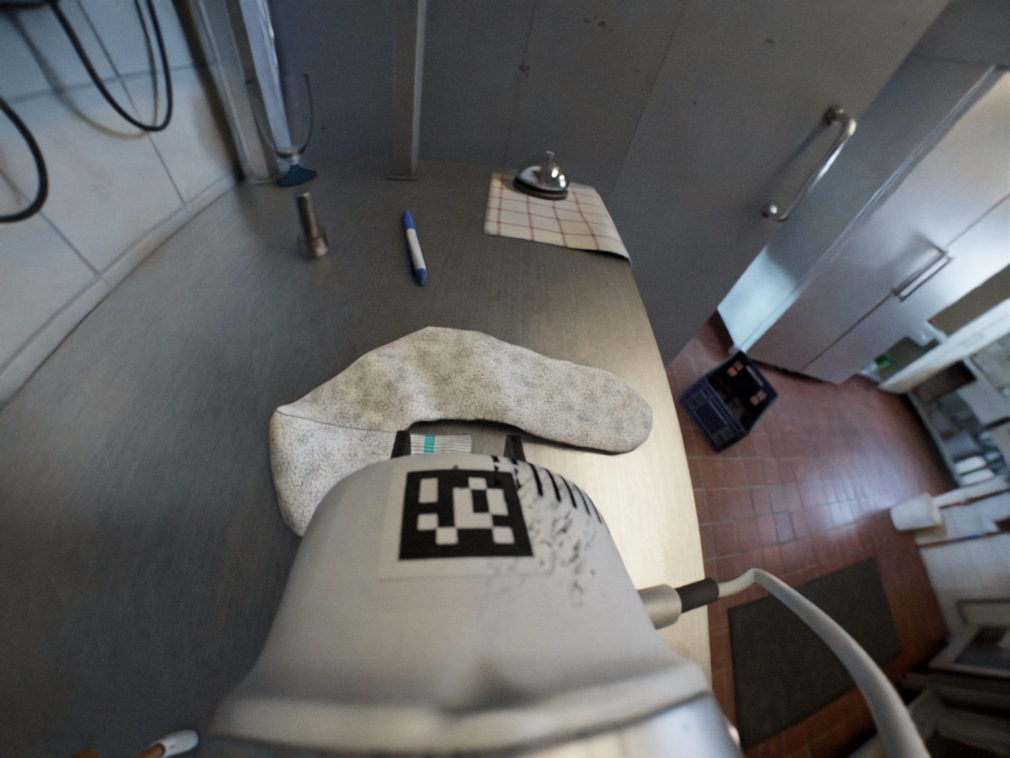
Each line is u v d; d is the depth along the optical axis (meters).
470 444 0.178
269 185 0.329
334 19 0.262
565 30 0.299
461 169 0.416
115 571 0.091
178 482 0.129
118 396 0.140
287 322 0.209
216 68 0.213
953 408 1.955
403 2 0.184
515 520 0.051
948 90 0.403
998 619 0.695
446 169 0.409
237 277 0.224
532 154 0.488
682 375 1.562
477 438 0.191
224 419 0.158
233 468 0.145
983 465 1.445
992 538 0.829
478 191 0.375
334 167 0.377
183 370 0.166
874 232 0.806
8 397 0.106
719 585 0.063
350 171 0.372
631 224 0.603
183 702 0.074
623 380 0.228
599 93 0.381
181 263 0.222
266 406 0.171
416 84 0.264
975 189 0.526
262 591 0.116
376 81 0.355
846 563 1.100
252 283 0.223
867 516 1.305
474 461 0.064
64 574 0.079
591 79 0.362
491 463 0.064
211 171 0.275
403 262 0.267
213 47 0.195
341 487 0.059
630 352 0.257
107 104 0.127
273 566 0.125
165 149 0.199
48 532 0.084
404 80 0.256
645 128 0.424
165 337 0.175
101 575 0.087
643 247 0.649
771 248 1.338
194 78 0.194
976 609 0.806
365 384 0.184
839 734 0.626
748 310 1.547
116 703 0.062
